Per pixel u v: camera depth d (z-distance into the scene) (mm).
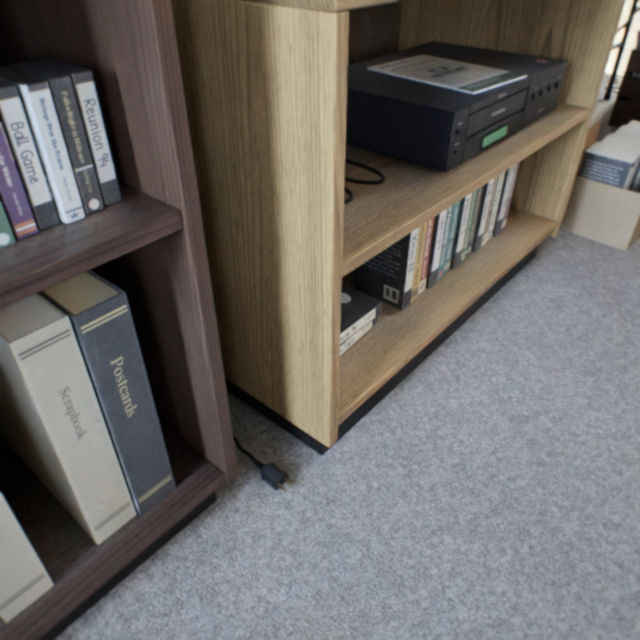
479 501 745
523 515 728
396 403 893
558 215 1188
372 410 880
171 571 667
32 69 420
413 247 865
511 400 898
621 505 740
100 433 547
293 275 620
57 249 416
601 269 1224
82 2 427
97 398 532
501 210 1102
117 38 419
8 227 414
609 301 1124
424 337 871
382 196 729
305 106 494
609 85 2259
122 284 628
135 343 528
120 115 466
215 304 768
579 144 1094
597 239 1322
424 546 693
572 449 817
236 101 551
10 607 539
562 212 1181
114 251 436
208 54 546
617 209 1260
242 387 829
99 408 533
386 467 791
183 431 717
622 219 1262
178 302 555
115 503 604
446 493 755
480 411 879
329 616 624
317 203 541
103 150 454
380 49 1211
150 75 413
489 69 902
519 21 1063
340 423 748
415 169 805
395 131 796
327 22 439
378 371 807
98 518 593
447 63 937
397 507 738
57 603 558
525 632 610
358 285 969
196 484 673
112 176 469
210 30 529
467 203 959
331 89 467
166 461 634
